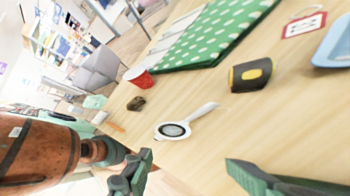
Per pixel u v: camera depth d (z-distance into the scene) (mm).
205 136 190
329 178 106
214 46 213
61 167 285
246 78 149
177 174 195
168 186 672
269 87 160
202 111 194
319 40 146
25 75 4339
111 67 1338
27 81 4480
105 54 1282
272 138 139
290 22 173
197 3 353
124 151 565
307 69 143
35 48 2528
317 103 127
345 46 128
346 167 103
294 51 157
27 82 4499
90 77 1683
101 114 433
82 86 1742
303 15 167
